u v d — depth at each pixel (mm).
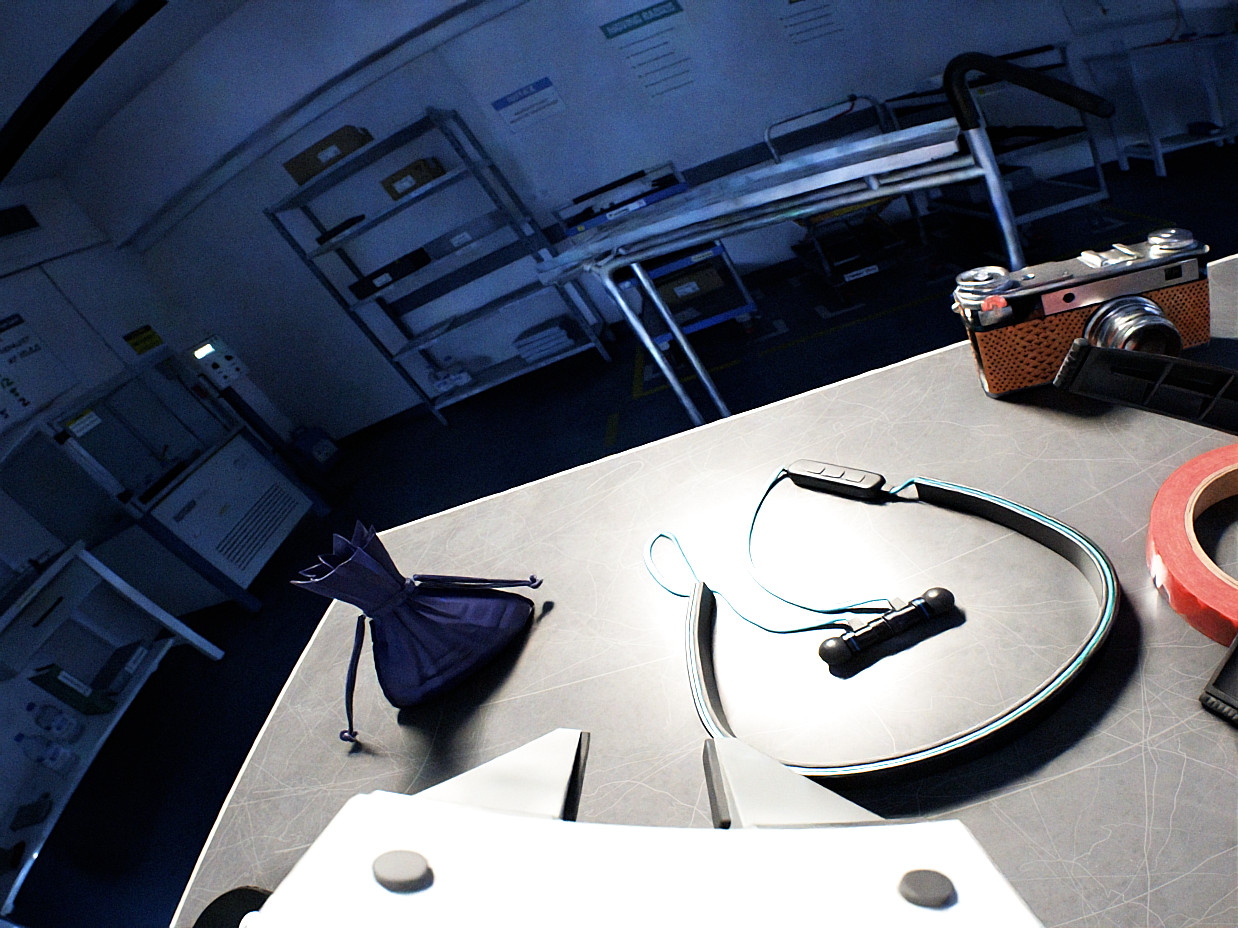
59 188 2696
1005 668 171
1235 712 111
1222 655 131
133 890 1148
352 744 276
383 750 264
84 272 2817
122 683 1910
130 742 1922
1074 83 1678
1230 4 1664
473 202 3058
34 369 2385
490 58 2513
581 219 2272
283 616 2302
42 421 1772
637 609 282
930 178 732
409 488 2907
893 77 2445
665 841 58
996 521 226
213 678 2097
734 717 206
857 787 158
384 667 271
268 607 2450
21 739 1408
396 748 262
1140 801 112
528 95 2647
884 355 1999
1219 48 1742
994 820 131
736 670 225
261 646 2156
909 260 2322
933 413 307
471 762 236
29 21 1226
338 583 247
